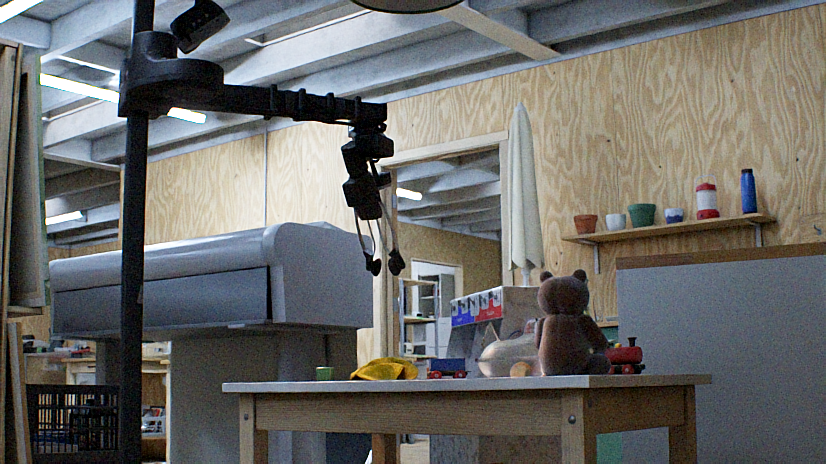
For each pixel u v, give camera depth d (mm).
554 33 5528
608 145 5534
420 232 11503
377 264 2150
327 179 6864
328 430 2217
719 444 2788
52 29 5567
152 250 3612
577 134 5668
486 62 6121
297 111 1907
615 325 4841
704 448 2805
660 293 2925
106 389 2931
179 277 3575
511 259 5477
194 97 1767
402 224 11257
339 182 6789
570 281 1988
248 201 7347
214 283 3391
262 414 2354
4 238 2574
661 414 2104
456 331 3239
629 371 2239
